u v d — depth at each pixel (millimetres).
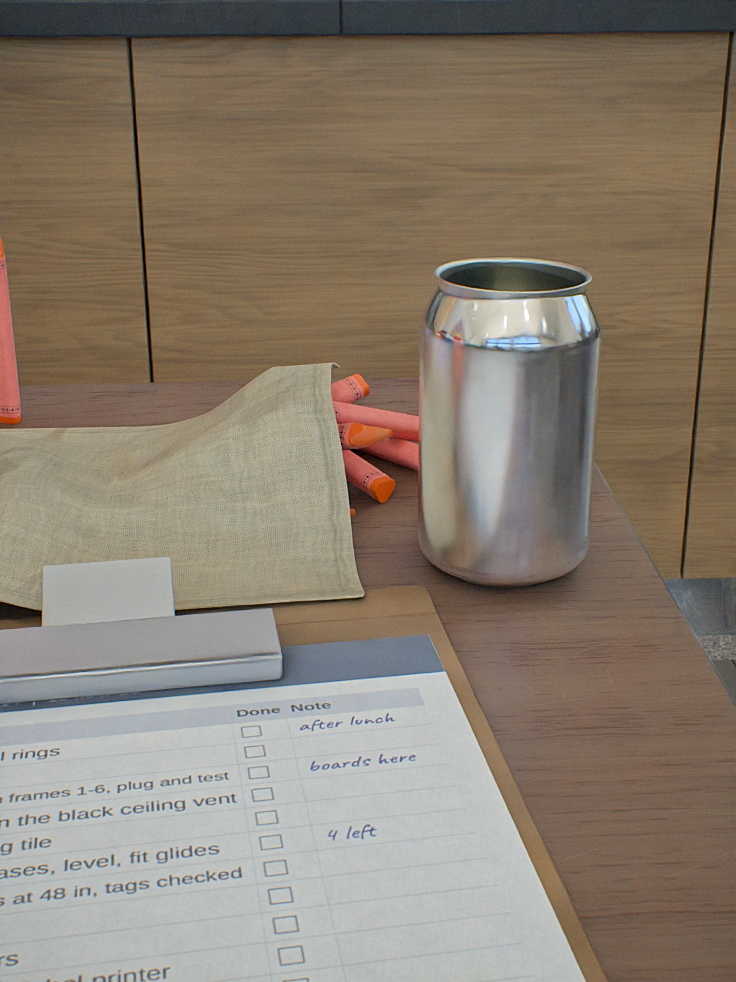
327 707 438
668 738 428
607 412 1816
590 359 493
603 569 538
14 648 454
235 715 434
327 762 409
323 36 1619
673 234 1733
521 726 434
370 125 1659
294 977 327
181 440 616
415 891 355
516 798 394
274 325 1743
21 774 404
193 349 1748
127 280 1711
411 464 628
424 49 1631
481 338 480
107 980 326
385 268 1725
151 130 1646
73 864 366
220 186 1675
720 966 336
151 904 351
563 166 1692
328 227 1702
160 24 1574
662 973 334
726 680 1880
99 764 409
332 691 447
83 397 732
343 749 416
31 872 363
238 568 537
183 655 450
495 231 1717
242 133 1654
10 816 386
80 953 335
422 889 356
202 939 339
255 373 1765
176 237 1695
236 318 1737
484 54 1638
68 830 380
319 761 410
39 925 344
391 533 570
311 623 491
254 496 566
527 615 503
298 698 443
